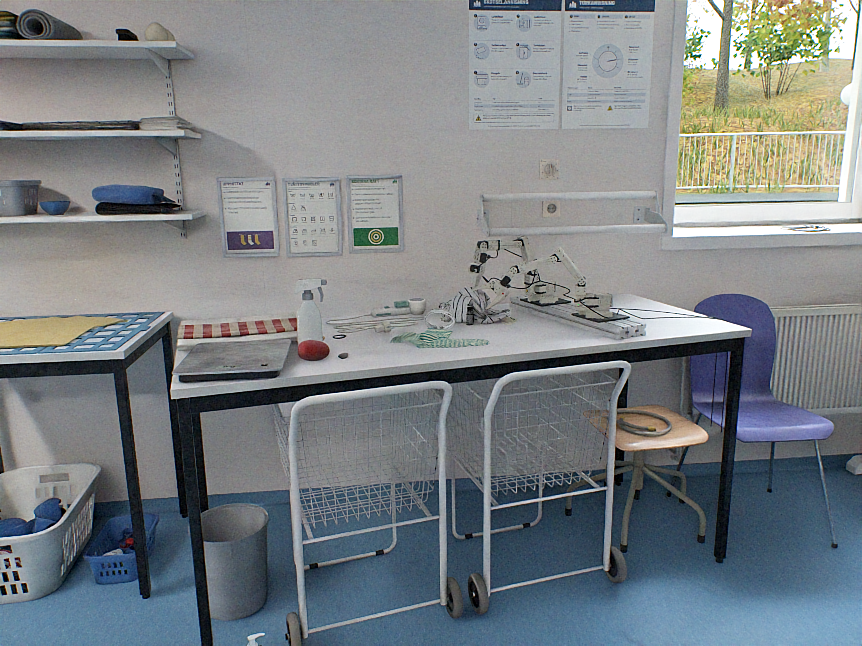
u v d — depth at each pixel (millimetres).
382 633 2111
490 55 2634
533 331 2271
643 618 2165
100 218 2337
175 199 2618
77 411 2750
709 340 2217
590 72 2692
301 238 2703
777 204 3284
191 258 2672
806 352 2962
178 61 2515
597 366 2039
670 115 2755
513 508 2866
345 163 2662
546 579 2266
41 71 2470
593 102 2719
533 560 2488
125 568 2367
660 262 2900
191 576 2421
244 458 2874
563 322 2375
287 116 2600
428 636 2095
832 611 2189
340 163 2660
